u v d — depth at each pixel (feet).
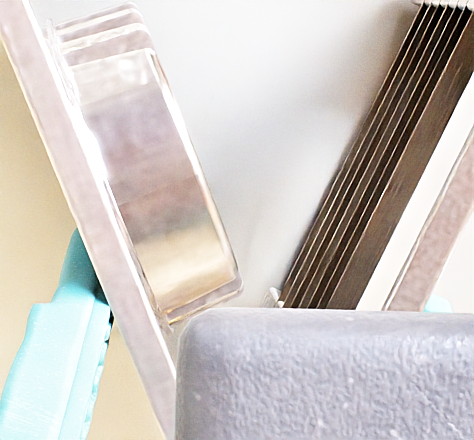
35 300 1.066
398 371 0.274
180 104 1.044
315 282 0.942
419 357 0.275
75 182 0.773
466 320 0.280
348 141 1.061
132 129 0.802
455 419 0.273
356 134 1.061
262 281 1.078
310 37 1.042
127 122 0.803
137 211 0.804
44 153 1.042
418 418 0.273
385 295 1.089
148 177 0.802
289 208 1.068
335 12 1.040
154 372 0.801
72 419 0.684
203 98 1.044
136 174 0.801
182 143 0.803
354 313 0.281
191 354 0.276
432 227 0.807
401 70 0.964
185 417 0.276
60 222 1.054
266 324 0.277
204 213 0.814
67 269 0.822
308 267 0.986
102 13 0.874
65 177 0.771
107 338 0.777
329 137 1.059
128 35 0.835
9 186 1.045
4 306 1.065
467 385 0.274
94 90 0.810
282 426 0.273
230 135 1.052
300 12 1.037
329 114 1.055
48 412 0.681
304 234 1.073
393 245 1.082
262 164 1.059
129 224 0.805
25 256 1.058
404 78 0.942
